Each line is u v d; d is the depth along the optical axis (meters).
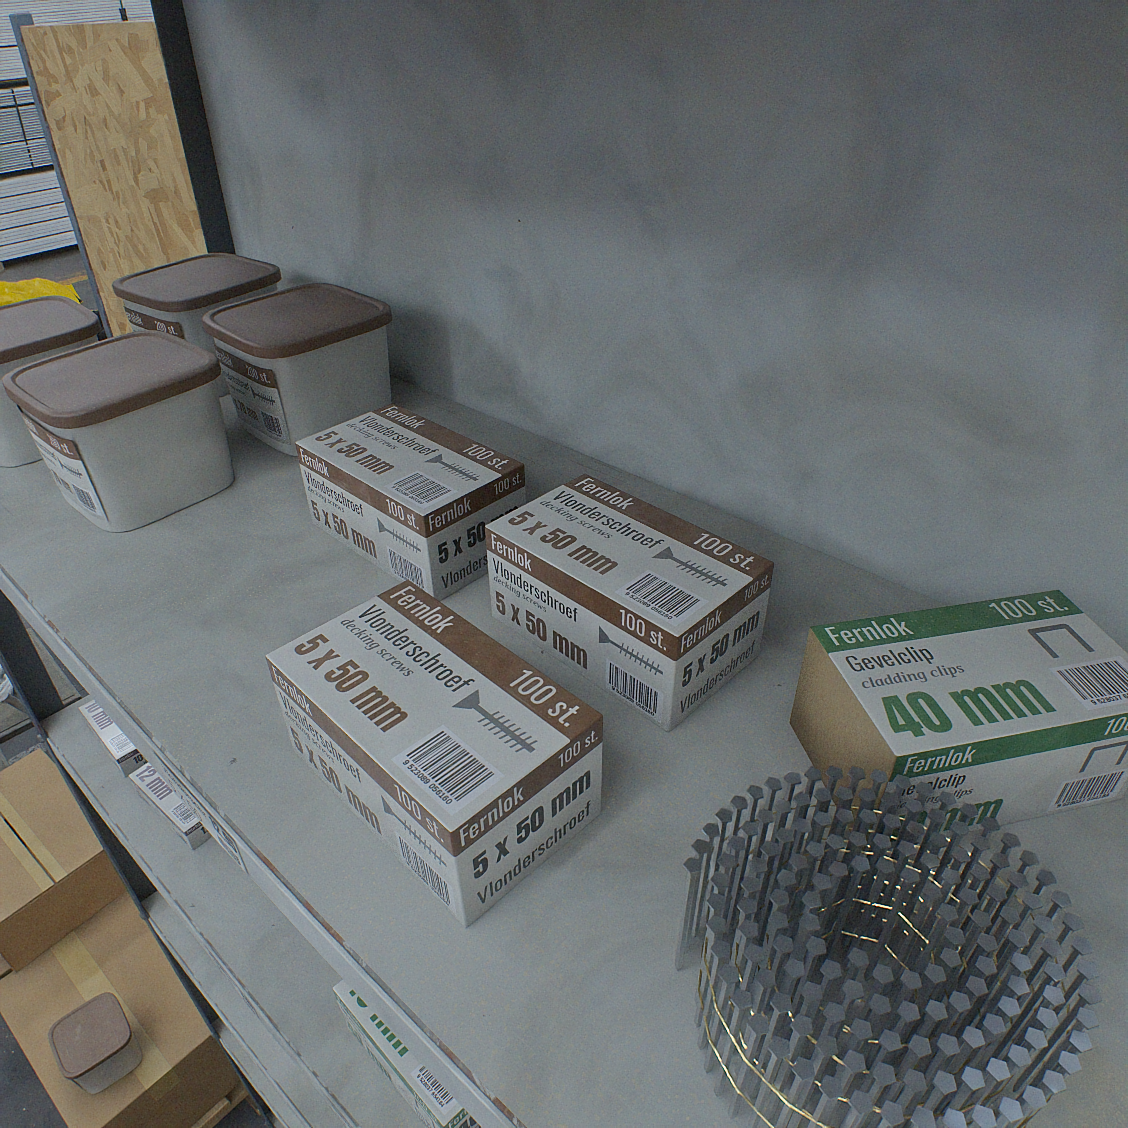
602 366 0.562
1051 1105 0.253
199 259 0.742
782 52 0.389
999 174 0.351
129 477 0.517
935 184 0.370
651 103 0.448
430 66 0.544
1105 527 0.386
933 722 0.309
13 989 1.449
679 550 0.404
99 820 0.971
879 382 0.432
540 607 0.419
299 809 0.355
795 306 0.446
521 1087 0.263
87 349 0.563
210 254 0.748
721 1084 0.252
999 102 0.338
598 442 0.597
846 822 0.268
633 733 0.388
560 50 0.471
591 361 0.566
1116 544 0.386
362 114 0.610
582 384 0.582
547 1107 0.258
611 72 0.456
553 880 0.325
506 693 0.326
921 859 0.256
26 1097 1.599
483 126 0.537
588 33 0.454
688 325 0.499
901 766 0.301
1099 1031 0.271
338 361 0.594
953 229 0.374
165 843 0.738
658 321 0.513
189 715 0.401
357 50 0.583
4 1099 1.595
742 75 0.407
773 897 0.246
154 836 0.744
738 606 0.385
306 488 0.521
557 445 0.622
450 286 0.630
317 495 0.514
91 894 1.552
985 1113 0.196
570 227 0.526
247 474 0.594
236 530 0.535
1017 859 0.327
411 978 0.293
